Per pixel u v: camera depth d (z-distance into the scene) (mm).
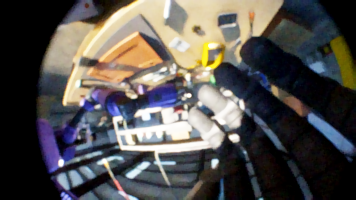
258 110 61
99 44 172
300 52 1270
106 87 558
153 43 345
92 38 303
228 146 82
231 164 68
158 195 2854
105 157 6690
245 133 74
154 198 2598
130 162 5768
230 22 282
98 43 163
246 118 77
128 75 527
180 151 9550
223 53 500
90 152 6946
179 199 2672
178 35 345
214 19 268
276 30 572
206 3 179
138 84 797
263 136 63
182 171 5276
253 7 170
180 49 466
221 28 329
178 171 5313
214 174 78
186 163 6479
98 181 2098
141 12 153
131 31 215
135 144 1372
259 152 54
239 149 86
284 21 379
